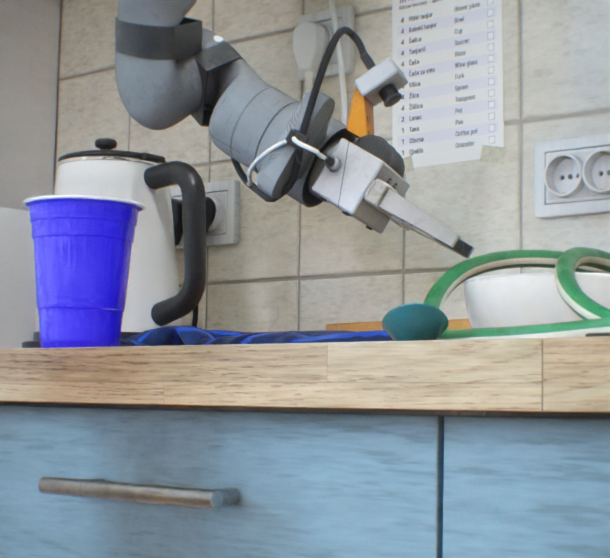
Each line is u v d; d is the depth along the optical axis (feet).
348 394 2.552
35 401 3.140
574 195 4.517
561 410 2.261
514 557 2.442
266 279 5.425
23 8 6.215
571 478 2.382
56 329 3.326
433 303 3.284
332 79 5.278
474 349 2.381
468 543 2.507
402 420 2.627
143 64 3.723
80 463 3.214
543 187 4.595
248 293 5.470
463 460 2.530
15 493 3.362
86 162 4.553
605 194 4.445
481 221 4.786
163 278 4.571
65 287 3.316
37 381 3.138
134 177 4.555
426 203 4.945
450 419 2.556
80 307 3.315
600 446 2.351
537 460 2.429
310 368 2.616
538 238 4.631
